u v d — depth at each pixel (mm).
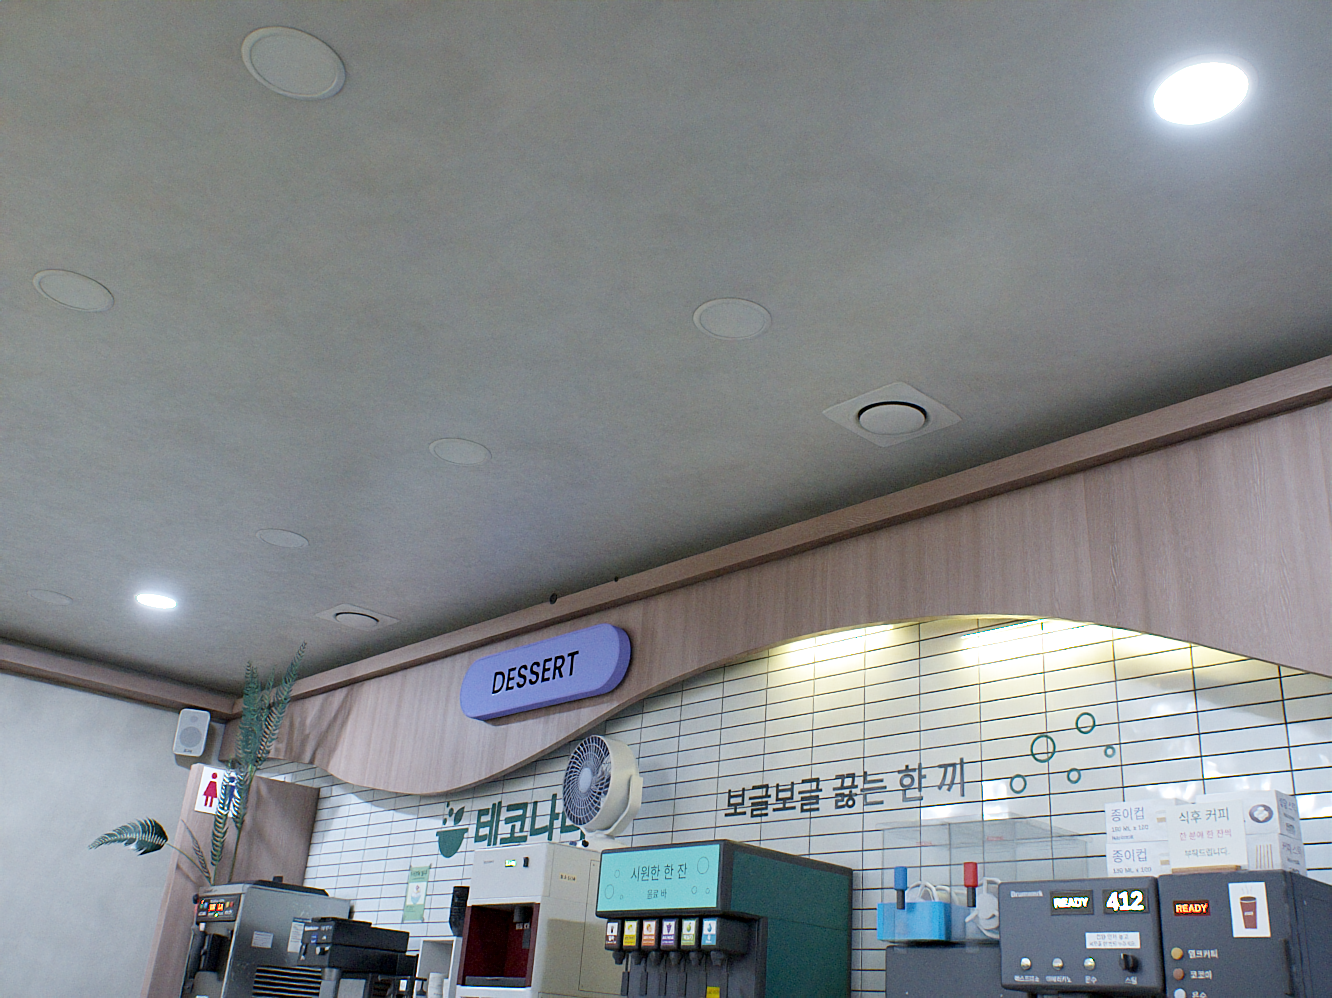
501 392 3715
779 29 2330
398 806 5908
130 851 6812
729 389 3594
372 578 5331
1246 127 2471
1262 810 2642
